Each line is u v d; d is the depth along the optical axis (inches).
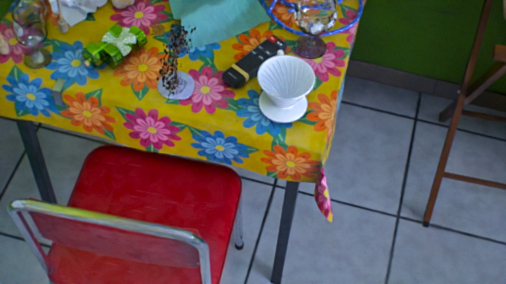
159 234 55.99
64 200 94.69
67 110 69.08
